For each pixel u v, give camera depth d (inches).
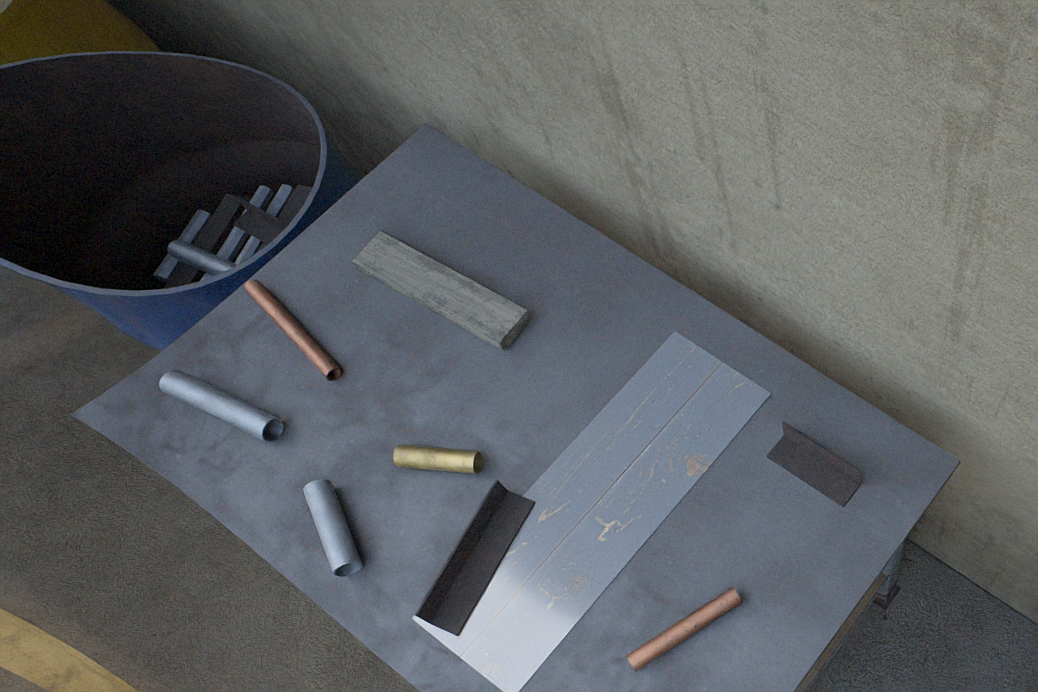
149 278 62.31
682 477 43.86
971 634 66.19
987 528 57.50
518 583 41.66
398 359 45.91
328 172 54.27
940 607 66.88
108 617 64.78
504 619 41.02
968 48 27.33
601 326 46.96
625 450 44.31
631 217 52.17
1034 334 37.27
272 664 63.81
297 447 43.93
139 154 59.71
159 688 62.97
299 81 69.01
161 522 67.54
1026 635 66.28
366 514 42.75
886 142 33.20
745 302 52.07
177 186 62.21
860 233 39.08
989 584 66.06
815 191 38.59
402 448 42.95
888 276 40.48
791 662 40.72
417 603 41.23
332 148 55.76
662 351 46.44
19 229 54.86
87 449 69.60
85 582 65.71
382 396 45.10
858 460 44.55
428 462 42.83
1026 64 26.50
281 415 44.56
